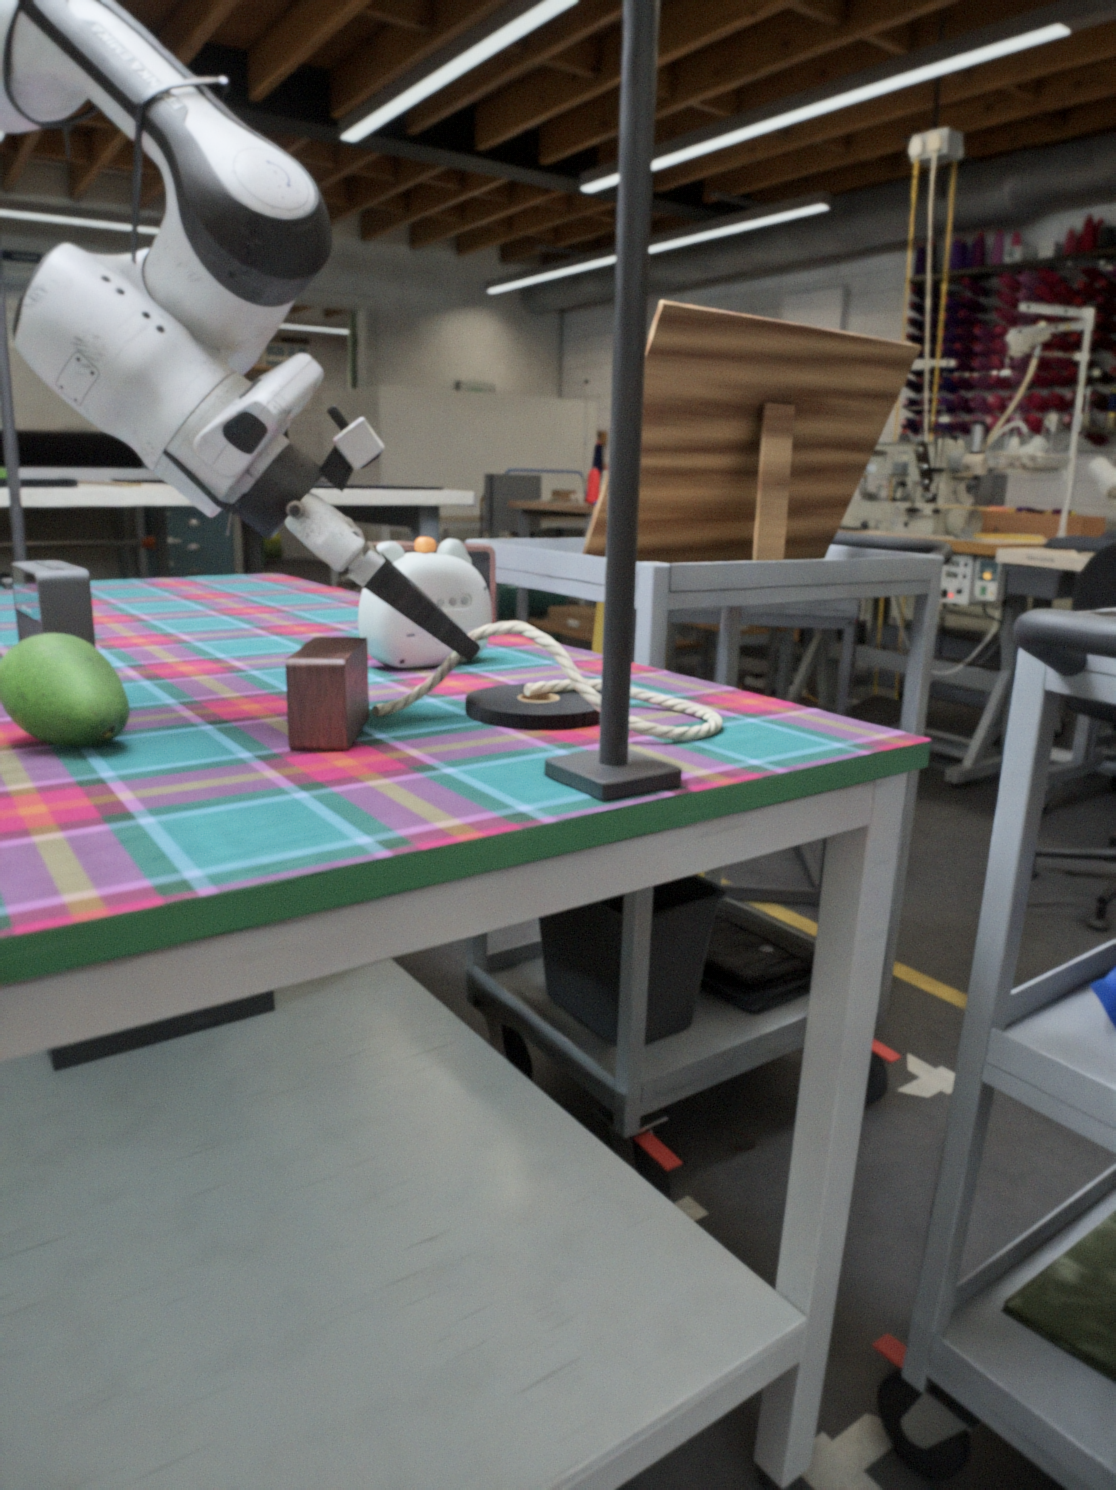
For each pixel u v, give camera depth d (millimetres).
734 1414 985
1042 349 4537
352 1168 1001
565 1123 1085
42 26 584
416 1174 996
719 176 5448
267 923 444
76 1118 1059
